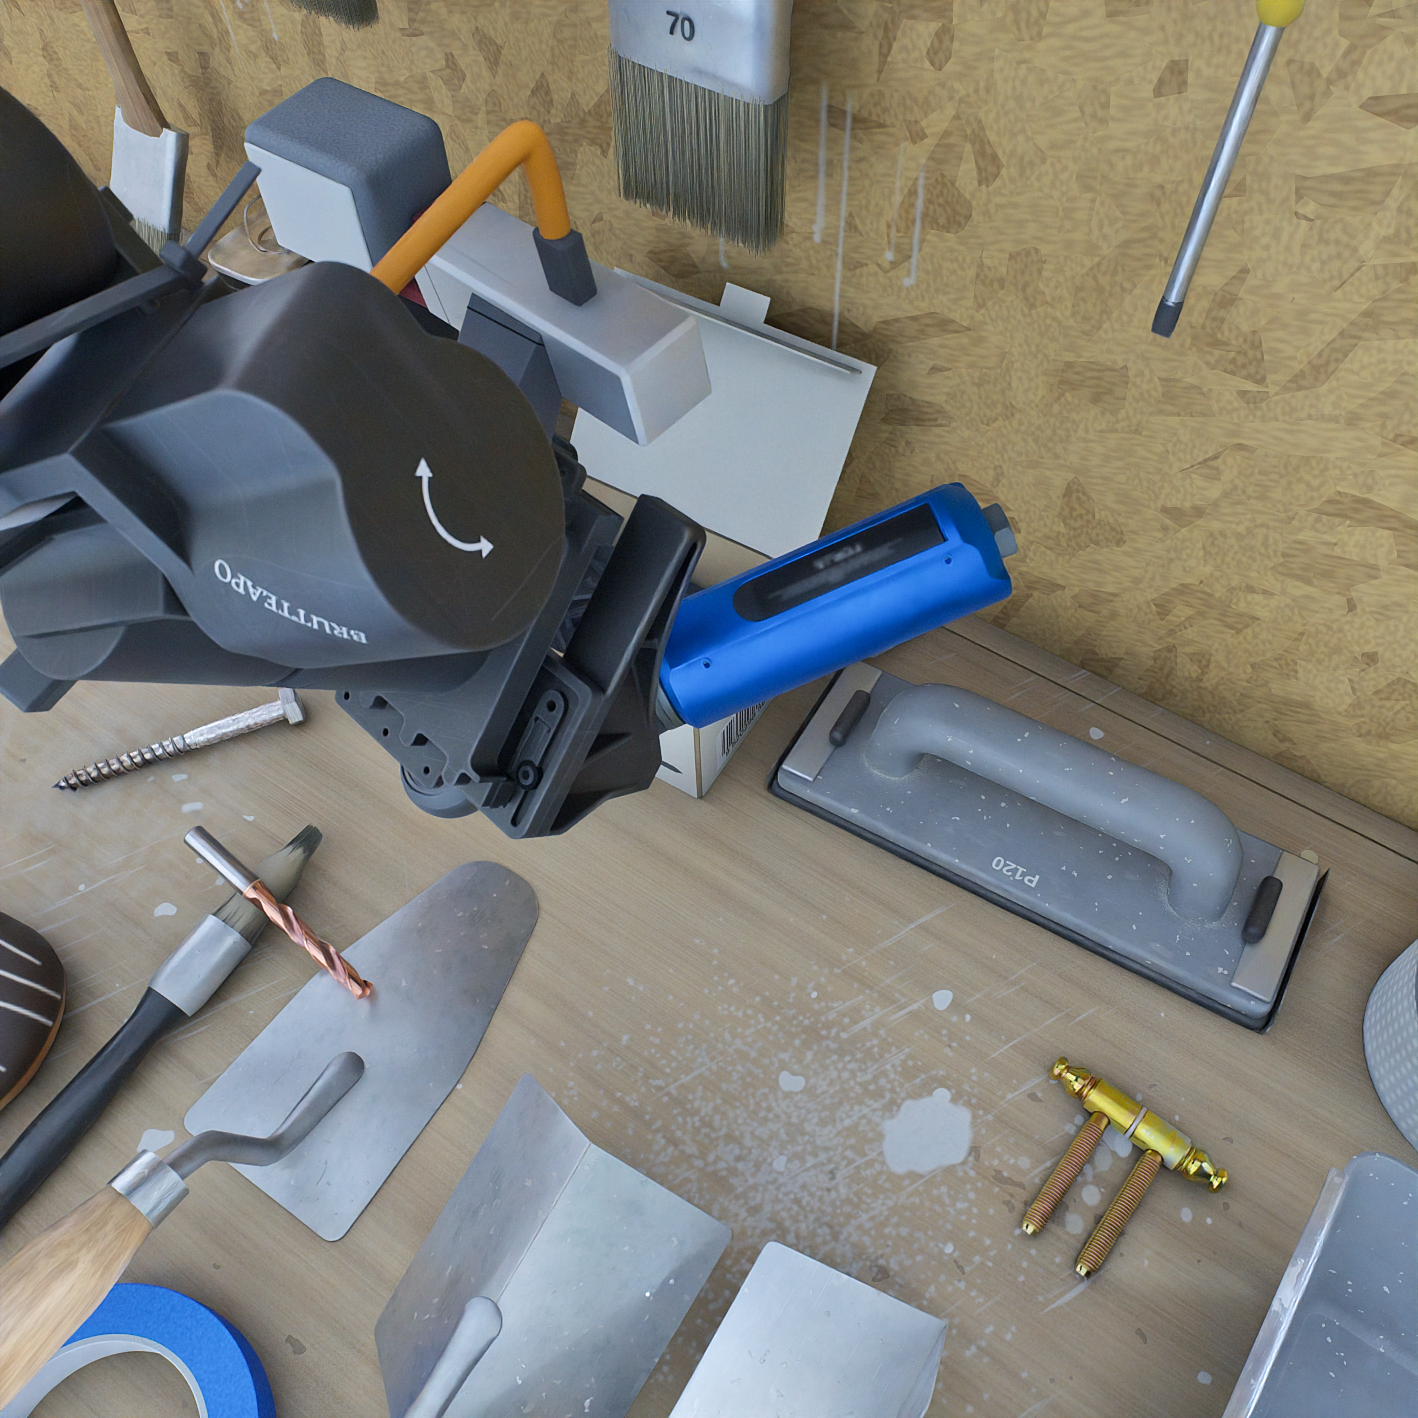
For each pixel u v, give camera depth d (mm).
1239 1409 367
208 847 541
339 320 215
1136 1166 488
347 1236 485
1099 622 600
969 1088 513
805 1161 498
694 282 598
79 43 762
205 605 241
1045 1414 448
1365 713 544
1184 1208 485
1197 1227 482
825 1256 478
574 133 576
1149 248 452
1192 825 504
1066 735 530
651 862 573
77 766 607
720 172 467
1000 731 529
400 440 223
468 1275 430
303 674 302
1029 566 601
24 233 236
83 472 222
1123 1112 493
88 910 565
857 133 489
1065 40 417
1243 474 495
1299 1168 493
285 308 215
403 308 225
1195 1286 470
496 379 243
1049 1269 474
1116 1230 474
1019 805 568
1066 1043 522
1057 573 593
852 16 456
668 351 300
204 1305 463
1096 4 404
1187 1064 517
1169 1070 515
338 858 577
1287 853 548
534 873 571
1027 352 515
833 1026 528
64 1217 416
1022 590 616
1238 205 422
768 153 452
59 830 588
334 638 234
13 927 528
